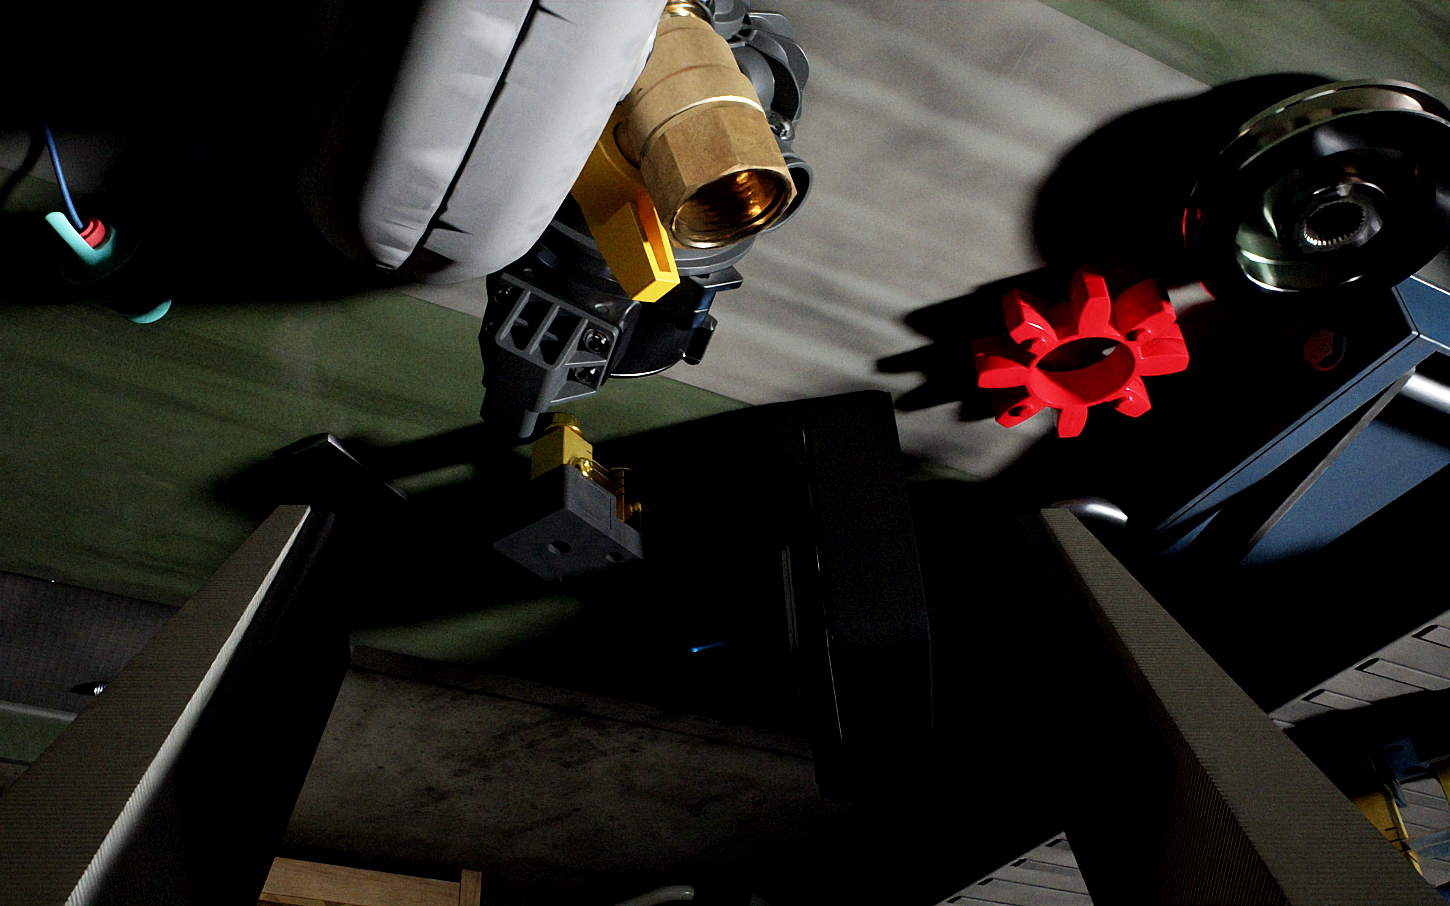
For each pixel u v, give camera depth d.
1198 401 0.557
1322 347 0.498
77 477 0.568
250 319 0.499
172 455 0.559
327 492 0.583
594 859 2.343
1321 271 0.473
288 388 0.529
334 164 0.217
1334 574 0.475
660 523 0.612
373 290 0.490
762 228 0.313
